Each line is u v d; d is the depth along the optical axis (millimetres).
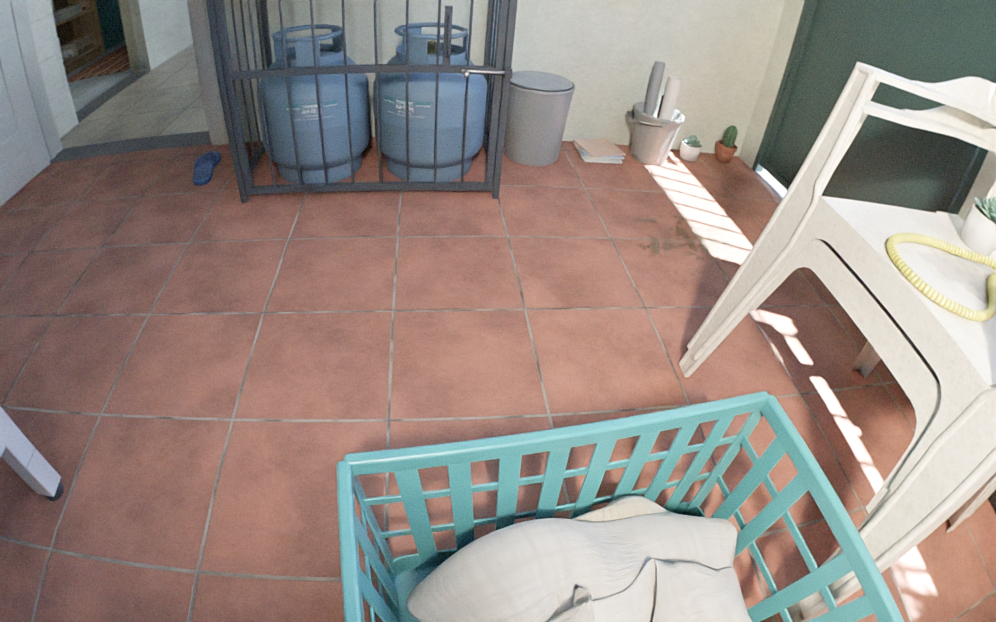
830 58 1400
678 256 1381
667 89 1661
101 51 3257
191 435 842
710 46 1694
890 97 1170
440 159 1508
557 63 1724
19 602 537
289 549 709
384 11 1543
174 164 1651
